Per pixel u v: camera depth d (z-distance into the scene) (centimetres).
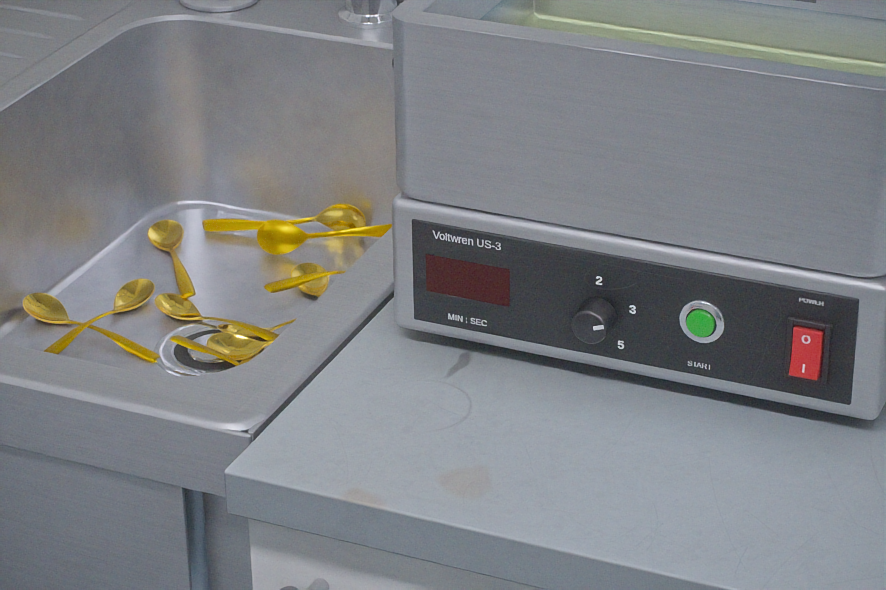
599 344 126.3
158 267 177.7
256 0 183.8
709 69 116.2
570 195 123.0
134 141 183.0
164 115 184.5
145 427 126.6
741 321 121.9
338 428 123.9
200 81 183.6
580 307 124.5
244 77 181.8
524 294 126.9
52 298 171.5
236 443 124.4
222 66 182.3
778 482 118.4
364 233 179.1
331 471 120.0
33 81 169.7
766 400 126.0
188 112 184.8
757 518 115.4
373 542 118.1
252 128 183.3
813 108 114.8
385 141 178.7
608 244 123.4
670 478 118.9
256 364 130.6
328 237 182.1
